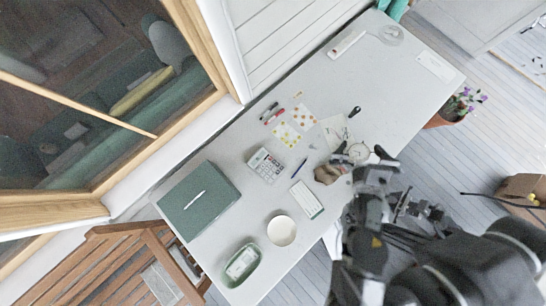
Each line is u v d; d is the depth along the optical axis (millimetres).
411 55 983
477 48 1748
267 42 685
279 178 841
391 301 307
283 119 903
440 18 1817
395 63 972
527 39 1889
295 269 1421
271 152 867
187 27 514
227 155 864
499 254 321
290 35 759
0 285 715
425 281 349
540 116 1696
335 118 903
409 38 1007
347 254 356
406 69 964
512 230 376
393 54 984
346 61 974
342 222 371
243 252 763
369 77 953
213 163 822
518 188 1392
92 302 998
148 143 774
